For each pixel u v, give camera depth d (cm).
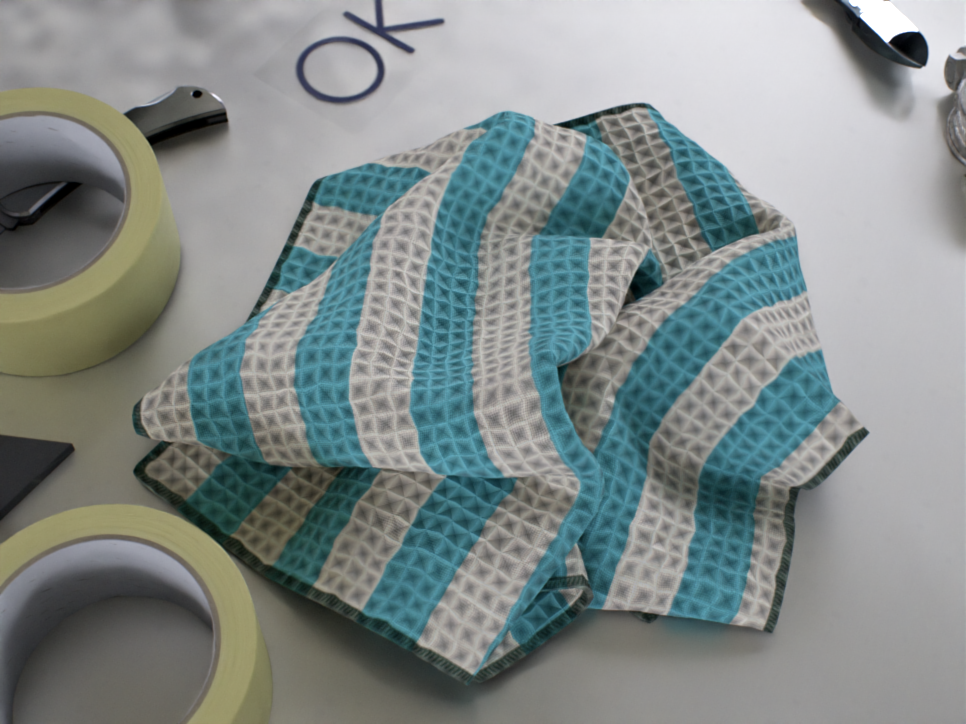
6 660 53.4
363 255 59.7
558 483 55.5
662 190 65.1
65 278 58.0
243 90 69.3
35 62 70.1
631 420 57.9
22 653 54.7
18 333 58.0
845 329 62.8
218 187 66.4
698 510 57.2
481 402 54.0
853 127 68.3
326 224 64.9
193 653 55.5
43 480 59.1
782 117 68.6
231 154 67.4
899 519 58.4
